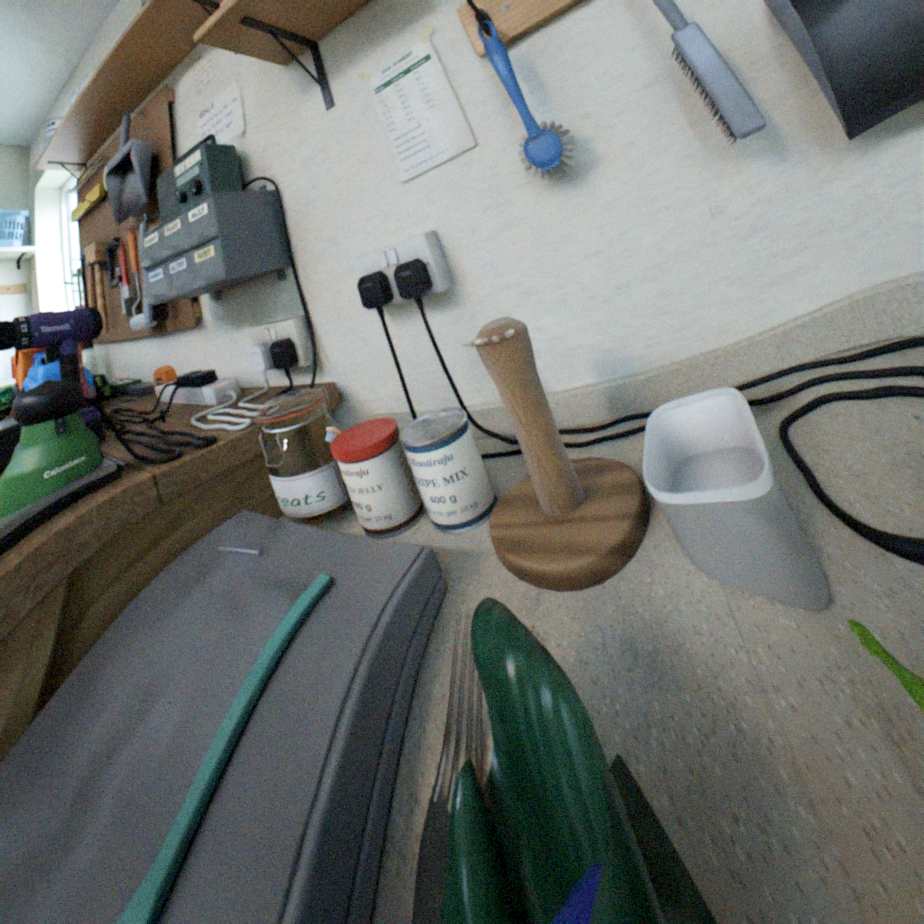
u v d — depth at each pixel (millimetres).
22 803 174
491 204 552
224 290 833
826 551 168
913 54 280
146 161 1001
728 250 384
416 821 145
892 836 122
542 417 288
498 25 580
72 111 1142
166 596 229
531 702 116
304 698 155
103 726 180
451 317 547
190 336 878
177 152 1053
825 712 137
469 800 120
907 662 141
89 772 169
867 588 156
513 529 249
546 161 463
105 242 1156
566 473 265
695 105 436
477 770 146
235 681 170
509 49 584
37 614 241
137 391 810
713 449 257
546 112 535
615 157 476
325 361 648
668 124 449
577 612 179
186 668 184
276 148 821
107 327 1048
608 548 198
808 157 355
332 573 220
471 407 487
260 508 419
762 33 406
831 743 133
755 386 310
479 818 118
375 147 683
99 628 264
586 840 100
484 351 316
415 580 204
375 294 551
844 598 155
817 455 208
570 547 210
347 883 132
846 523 171
